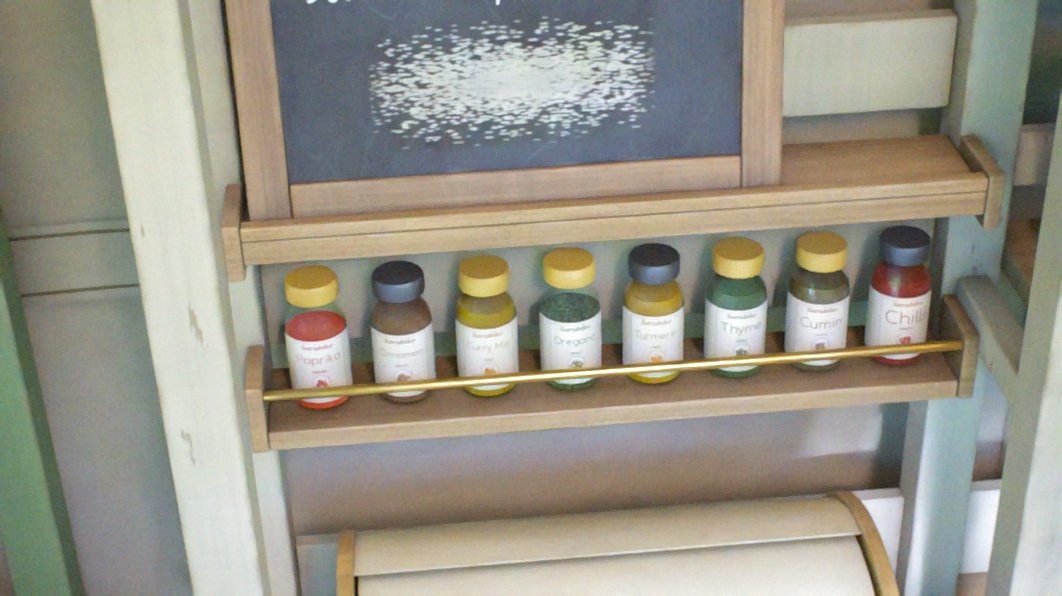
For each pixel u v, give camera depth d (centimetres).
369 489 145.1
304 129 110.0
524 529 124.0
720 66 111.0
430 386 119.1
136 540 144.6
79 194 126.0
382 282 117.6
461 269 118.9
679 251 125.1
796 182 116.0
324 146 110.6
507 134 111.4
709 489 147.8
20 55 119.7
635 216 112.5
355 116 110.0
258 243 110.8
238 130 114.7
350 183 111.3
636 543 120.9
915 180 113.6
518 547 120.9
